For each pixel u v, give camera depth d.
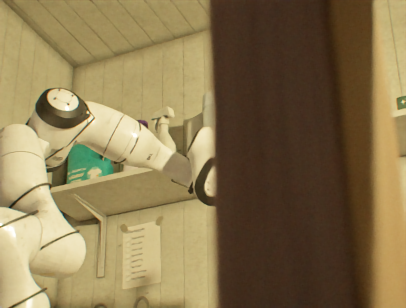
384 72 0.304
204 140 1.857
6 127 1.731
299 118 0.214
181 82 2.881
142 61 3.003
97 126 1.833
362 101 0.243
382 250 0.223
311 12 0.227
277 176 0.209
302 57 0.221
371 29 0.294
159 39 2.980
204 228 2.585
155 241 2.641
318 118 0.211
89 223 2.785
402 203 0.277
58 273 1.598
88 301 2.651
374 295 0.200
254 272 0.200
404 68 2.529
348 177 0.202
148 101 2.908
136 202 2.666
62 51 3.039
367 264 0.200
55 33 2.939
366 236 0.206
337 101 0.212
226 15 0.239
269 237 0.202
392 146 0.283
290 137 0.212
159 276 2.578
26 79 2.807
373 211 0.223
